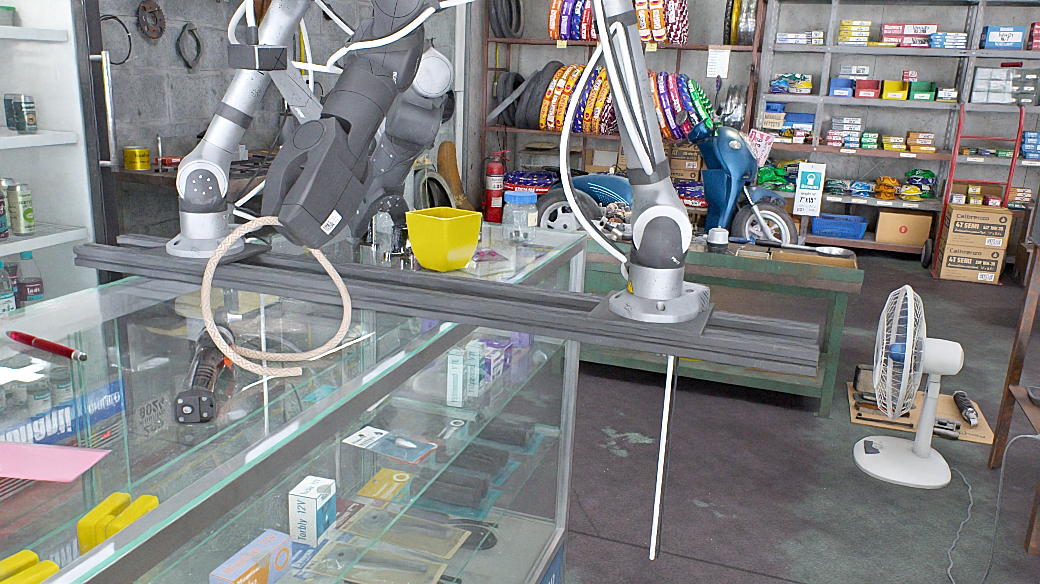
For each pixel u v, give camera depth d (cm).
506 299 110.2
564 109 641.1
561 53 745.3
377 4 92.0
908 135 604.2
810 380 324.2
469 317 102.8
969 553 232.1
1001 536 241.6
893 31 596.4
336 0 465.4
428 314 104.7
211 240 117.5
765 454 286.5
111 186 249.5
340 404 79.3
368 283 108.8
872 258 607.4
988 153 568.7
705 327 102.0
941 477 270.0
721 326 100.9
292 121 426.1
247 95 115.4
